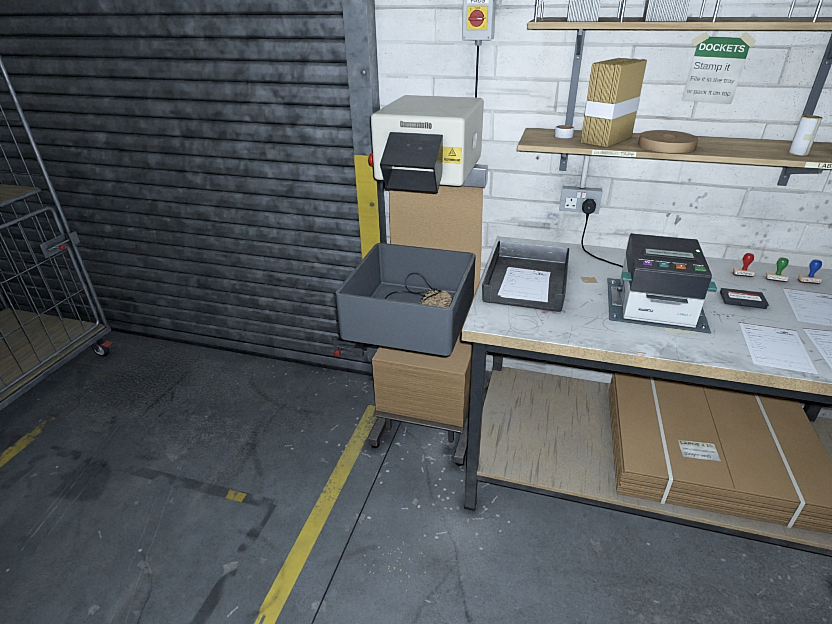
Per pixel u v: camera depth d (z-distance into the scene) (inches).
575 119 72.63
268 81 79.85
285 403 99.39
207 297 107.06
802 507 63.49
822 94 63.54
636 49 66.38
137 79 85.97
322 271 95.49
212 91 82.96
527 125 74.79
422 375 80.68
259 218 93.24
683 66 65.95
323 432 92.78
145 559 72.56
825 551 64.20
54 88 90.92
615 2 64.47
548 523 76.51
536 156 76.67
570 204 77.18
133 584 69.53
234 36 77.68
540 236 82.92
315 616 65.65
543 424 81.67
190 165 91.40
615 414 78.61
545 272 71.61
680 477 66.62
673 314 59.55
